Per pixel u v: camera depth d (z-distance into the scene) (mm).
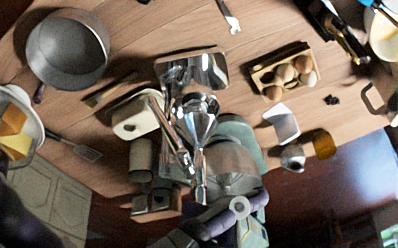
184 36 554
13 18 1283
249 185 784
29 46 476
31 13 461
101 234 4552
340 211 4321
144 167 748
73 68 593
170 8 500
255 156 857
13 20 1296
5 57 537
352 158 2779
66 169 956
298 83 625
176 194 1048
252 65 619
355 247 4164
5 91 500
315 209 3989
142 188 907
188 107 521
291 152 835
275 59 598
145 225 4040
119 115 679
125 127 675
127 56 585
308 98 710
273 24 533
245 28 542
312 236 3780
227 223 158
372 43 450
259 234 665
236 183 820
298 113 758
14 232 61
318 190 3375
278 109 738
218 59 573
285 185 3136
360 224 4466
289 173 2901
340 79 655
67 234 2395
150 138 819
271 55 598
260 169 924
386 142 2586
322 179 3116
